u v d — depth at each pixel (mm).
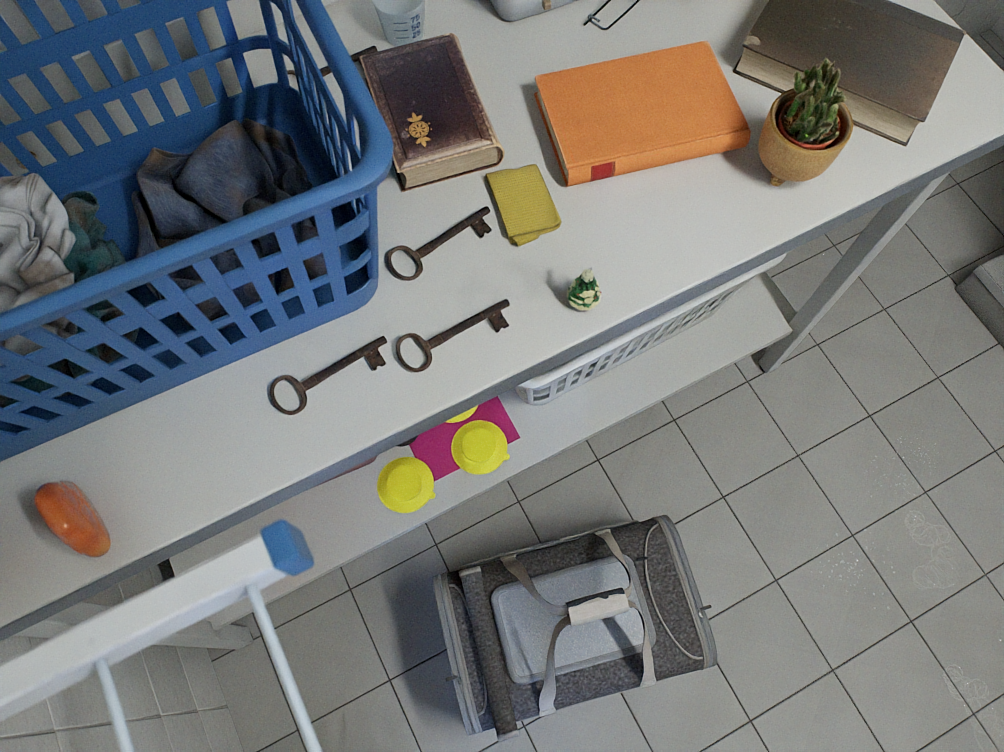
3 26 697
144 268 543
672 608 1302
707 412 1714
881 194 866
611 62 899
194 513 736
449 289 824
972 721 1470
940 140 893
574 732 1472
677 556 1334
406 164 838
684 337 1541
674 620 1295
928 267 1848
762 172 878
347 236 653
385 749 1464
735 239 844
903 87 865
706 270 830
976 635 1530
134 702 1146
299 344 802
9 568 717
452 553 1603
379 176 574
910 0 977
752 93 921
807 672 1508
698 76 890
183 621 423
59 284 674
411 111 865
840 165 881
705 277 827
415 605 1564
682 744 1462
